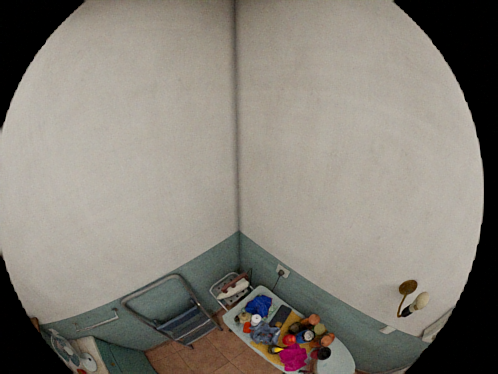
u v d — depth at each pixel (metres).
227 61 0.466
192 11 0.253
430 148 0.140
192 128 0.511
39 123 0.109
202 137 0.556
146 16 0.177
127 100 0.316
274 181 0.606
